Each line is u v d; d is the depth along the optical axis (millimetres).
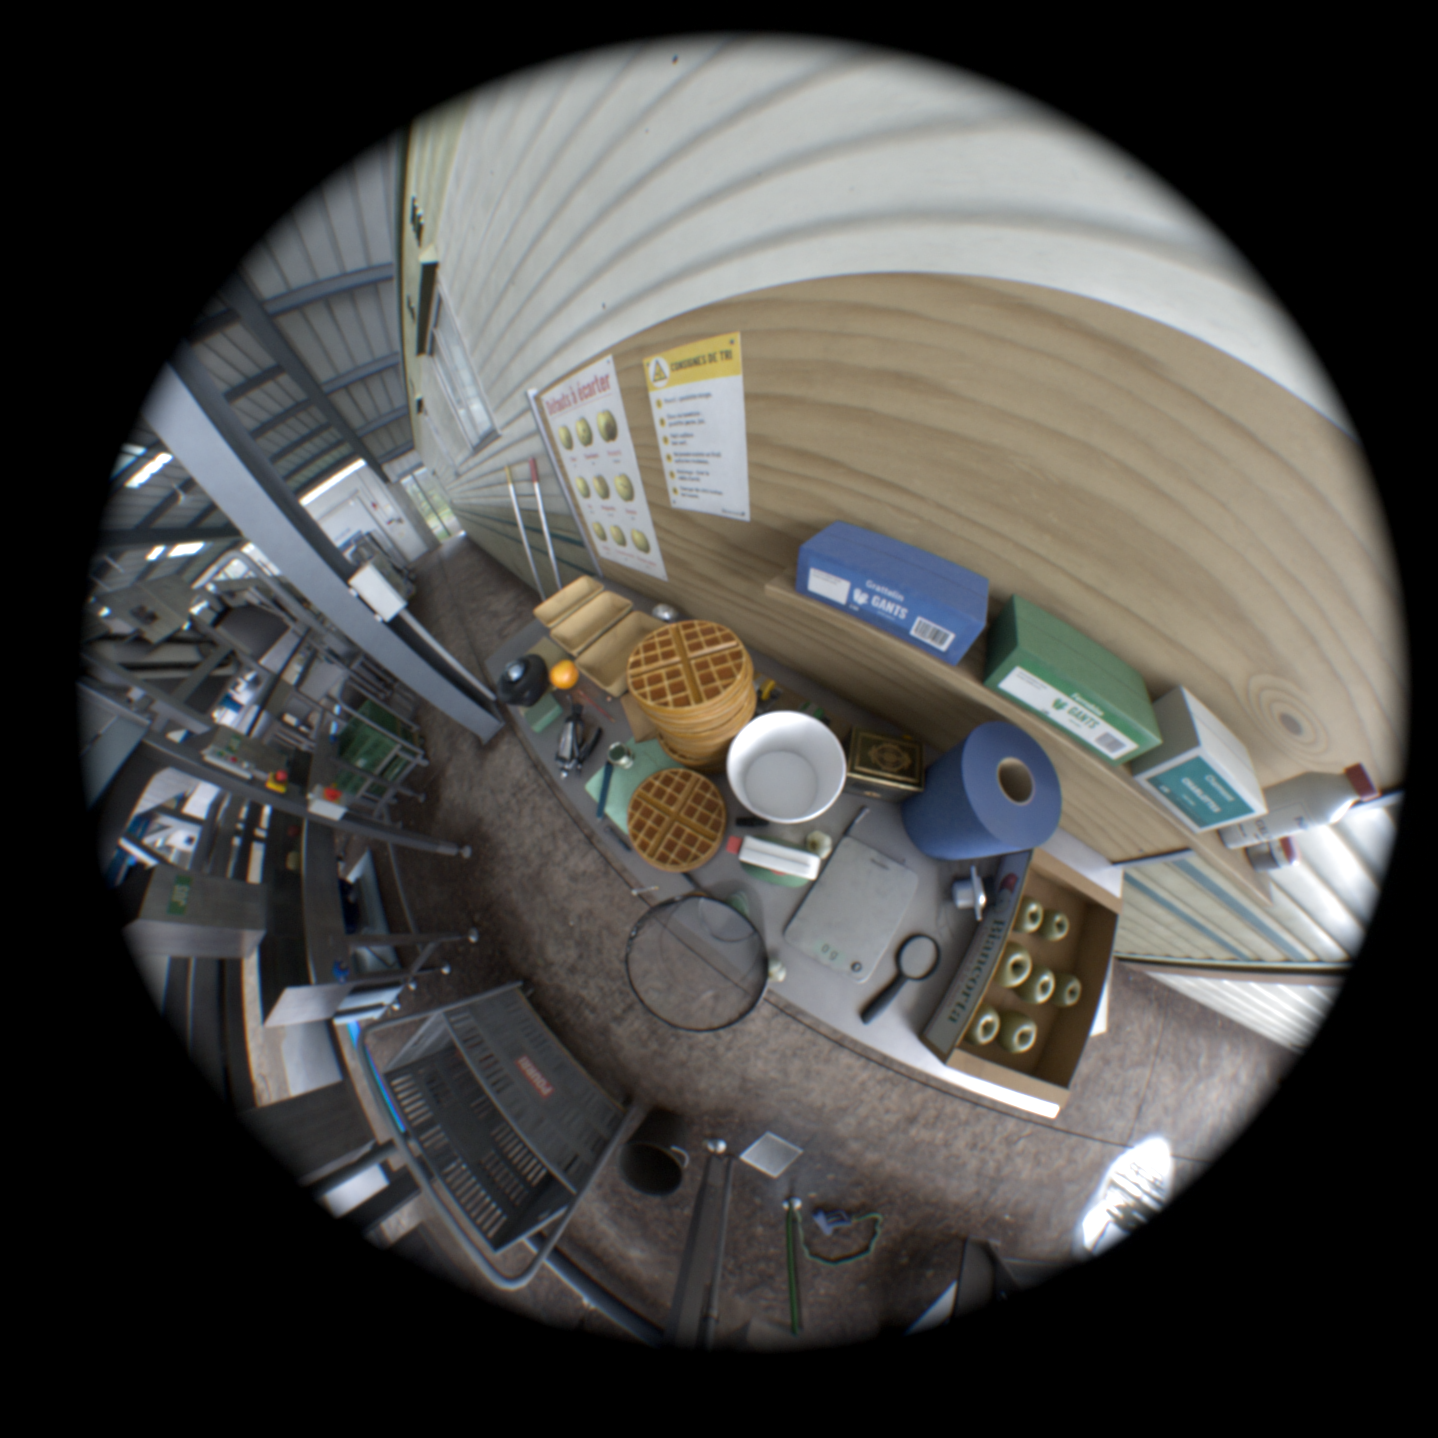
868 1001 297
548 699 651
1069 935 267
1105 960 179
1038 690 206
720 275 179
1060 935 245
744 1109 514
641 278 200
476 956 841
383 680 2206
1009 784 339
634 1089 555
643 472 497
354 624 689
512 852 1210
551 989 812
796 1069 625
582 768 574
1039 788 286
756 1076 615
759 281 172
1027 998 205
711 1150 377
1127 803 250
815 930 369
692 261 164
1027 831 257
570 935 986
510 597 2764
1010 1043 165
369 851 1052
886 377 182
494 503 1628
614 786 546
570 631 810
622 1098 519
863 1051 642
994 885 366
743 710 424
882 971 325
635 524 650
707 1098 549
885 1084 525
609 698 665
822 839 437
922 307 108
